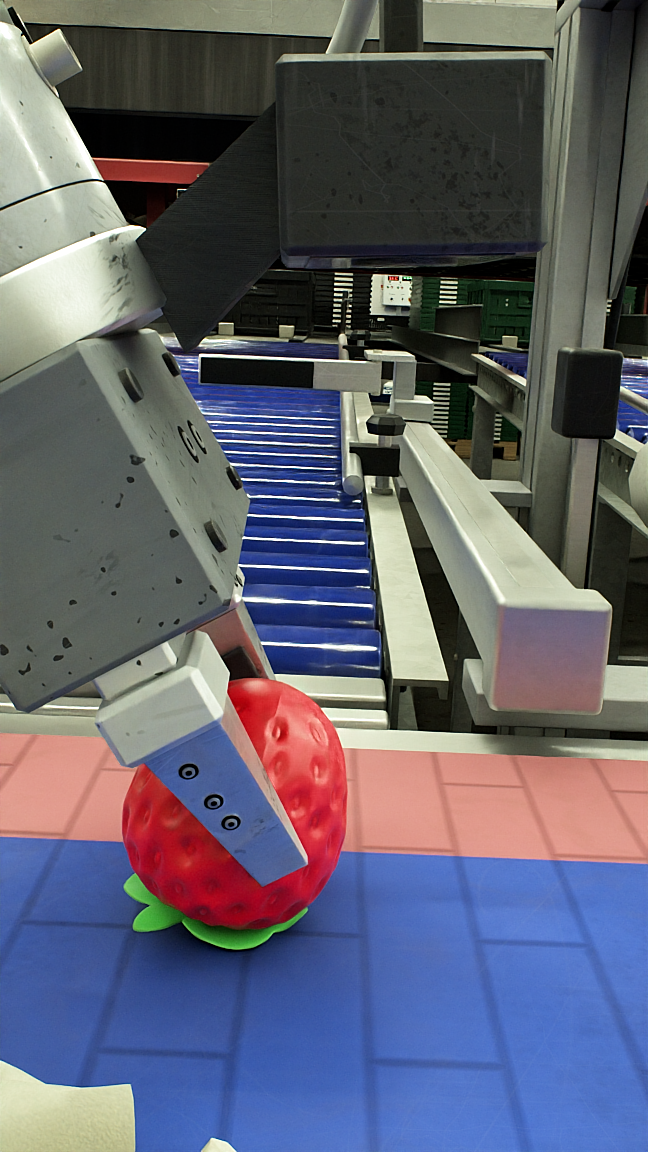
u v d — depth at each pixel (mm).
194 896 226
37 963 230
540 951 243
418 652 468
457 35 1688
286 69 180
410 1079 200
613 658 1249
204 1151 145
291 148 183
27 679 187
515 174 185
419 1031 214
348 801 314
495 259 222
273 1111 191
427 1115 191
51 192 195
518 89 182
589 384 495
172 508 181
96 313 194
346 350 1555
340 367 927
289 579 570
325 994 224
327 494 757
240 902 226
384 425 783
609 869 282
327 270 5805
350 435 863
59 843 282
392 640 481
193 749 196
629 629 3848
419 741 373
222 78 1705
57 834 287
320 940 244
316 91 181
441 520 564
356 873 274
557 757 353
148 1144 182
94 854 277
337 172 184
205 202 204
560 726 388
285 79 180
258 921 233
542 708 364
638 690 396
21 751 338
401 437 895
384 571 593
